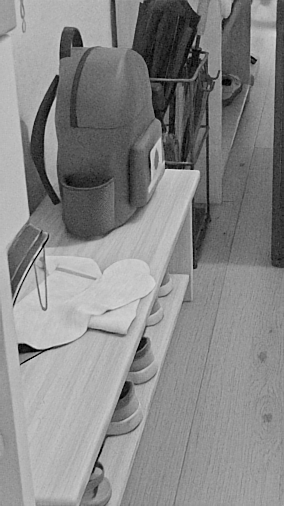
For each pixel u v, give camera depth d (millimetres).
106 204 1198
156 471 1119
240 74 2737
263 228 1849
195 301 1543
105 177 1210
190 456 1149
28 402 852
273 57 3388
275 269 1669
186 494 1081
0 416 552
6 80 466
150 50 1551
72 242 1199
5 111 466
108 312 1012
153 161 1285
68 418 830
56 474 756
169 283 1444
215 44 1827
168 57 1565
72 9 1537
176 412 1238
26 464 581
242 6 2653
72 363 918
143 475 1112
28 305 1027
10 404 548
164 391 1285
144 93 1278
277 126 1562
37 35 1347
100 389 876
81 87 1181
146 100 1291
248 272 1654
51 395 864
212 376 1325
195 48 1654
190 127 1553
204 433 1195
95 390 874
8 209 477
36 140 1221
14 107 480
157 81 1519
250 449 1165
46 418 829
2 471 570
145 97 1284
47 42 1399
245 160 2252
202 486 1095
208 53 1719
